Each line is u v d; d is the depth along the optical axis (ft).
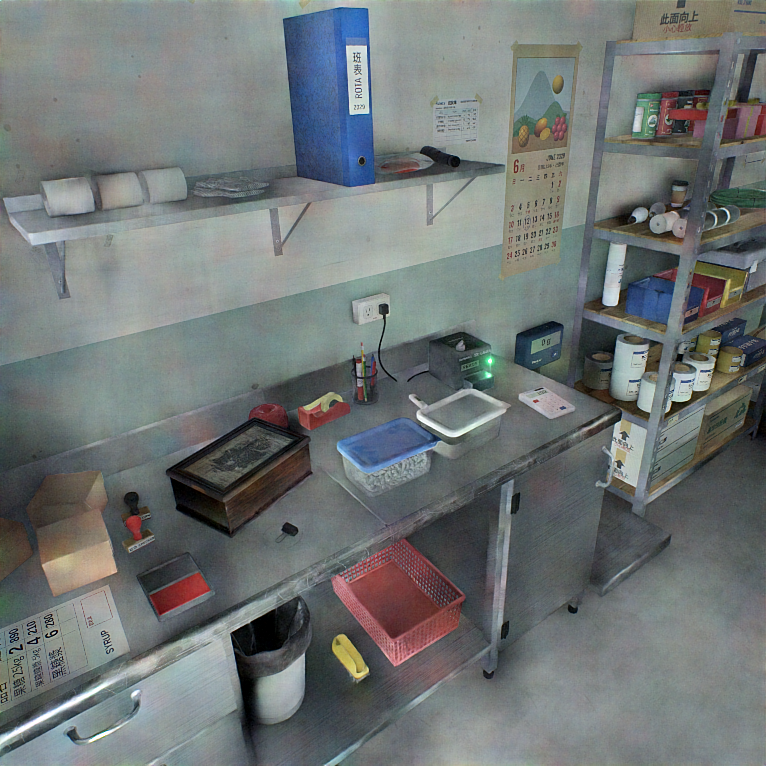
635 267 9.002
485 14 5.839
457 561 6.212
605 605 7.184
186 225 4.820
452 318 7.022
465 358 6.099
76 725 3.336
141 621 3.679
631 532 7.925
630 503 8.863
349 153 4.490
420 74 5.634
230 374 5.522
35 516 4.294
